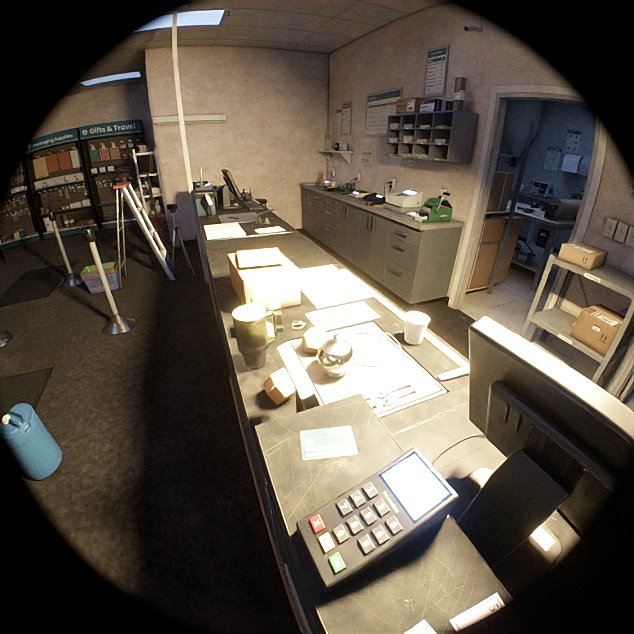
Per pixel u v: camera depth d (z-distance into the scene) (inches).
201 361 93.69
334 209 167.21
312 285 54.53
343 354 31.88
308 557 12.65
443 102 98.55
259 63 161.62
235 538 50.11
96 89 201.06
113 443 65.94
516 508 13.97
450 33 92.11
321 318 45.10
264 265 46.85
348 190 168.39
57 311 120.13
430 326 113.30
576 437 12.49
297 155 197.67
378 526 12.30
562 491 12.83
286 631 37.52
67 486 54.90
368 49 137.29
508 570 16.18
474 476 22.49
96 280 132.84
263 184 198.44
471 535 16.94
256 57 159.32
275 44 153.48
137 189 204.89
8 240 214.85
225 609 39.82
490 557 15.56
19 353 93.27
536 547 17.19
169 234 201.14
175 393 81.33
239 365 35.51
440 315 120.66
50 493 52.45
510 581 15.49
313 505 14.84
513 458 15.12
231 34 132.76
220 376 87.86
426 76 109.14
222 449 66.57
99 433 68.03
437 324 114.61
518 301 132.81
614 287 56.88
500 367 15.66
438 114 98.32
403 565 12.29
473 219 106.65
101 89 202.98
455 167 108.81
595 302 73.01
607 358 60.48
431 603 10.77
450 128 93.06
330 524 12.83
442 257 115.00
